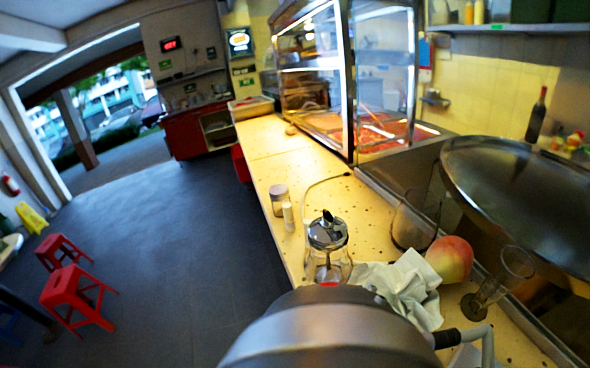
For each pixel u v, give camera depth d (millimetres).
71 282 762
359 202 477
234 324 998
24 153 1859
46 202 2330
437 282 237
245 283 1237
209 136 3298
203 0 2159
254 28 2645
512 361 130
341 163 650
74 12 1301
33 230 1929
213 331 961
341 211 460
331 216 253
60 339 748
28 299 962
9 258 538
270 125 1136
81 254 1315
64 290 686
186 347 868
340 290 90
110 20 1773
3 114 1448
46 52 1519
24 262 1378
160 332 933
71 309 833
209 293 1183
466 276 223
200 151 2994
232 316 1042
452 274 230
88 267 1369
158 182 2705
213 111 2767
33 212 1884
